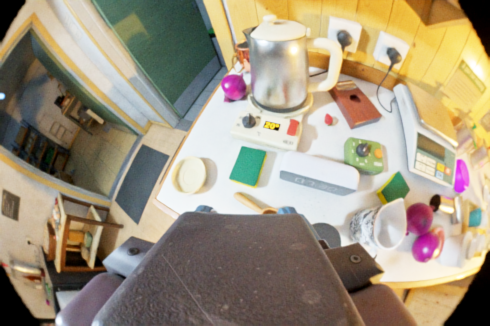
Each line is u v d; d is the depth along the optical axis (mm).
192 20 1230
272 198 291
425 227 121
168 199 336
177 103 1566
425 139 189
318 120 343
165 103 1462
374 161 232
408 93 243
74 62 669
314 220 253
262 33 207
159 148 1623
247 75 470
